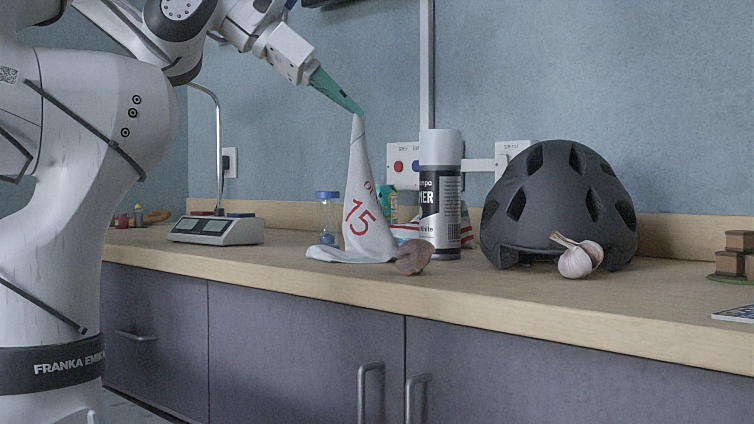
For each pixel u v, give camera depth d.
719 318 0.774
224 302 1.419
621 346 0.802
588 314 0.830
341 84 2.031
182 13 1.271
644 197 1.414
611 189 1.166
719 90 1.310
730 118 1.297
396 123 1.884
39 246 0.706
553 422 0.899
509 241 1.172
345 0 2.012
